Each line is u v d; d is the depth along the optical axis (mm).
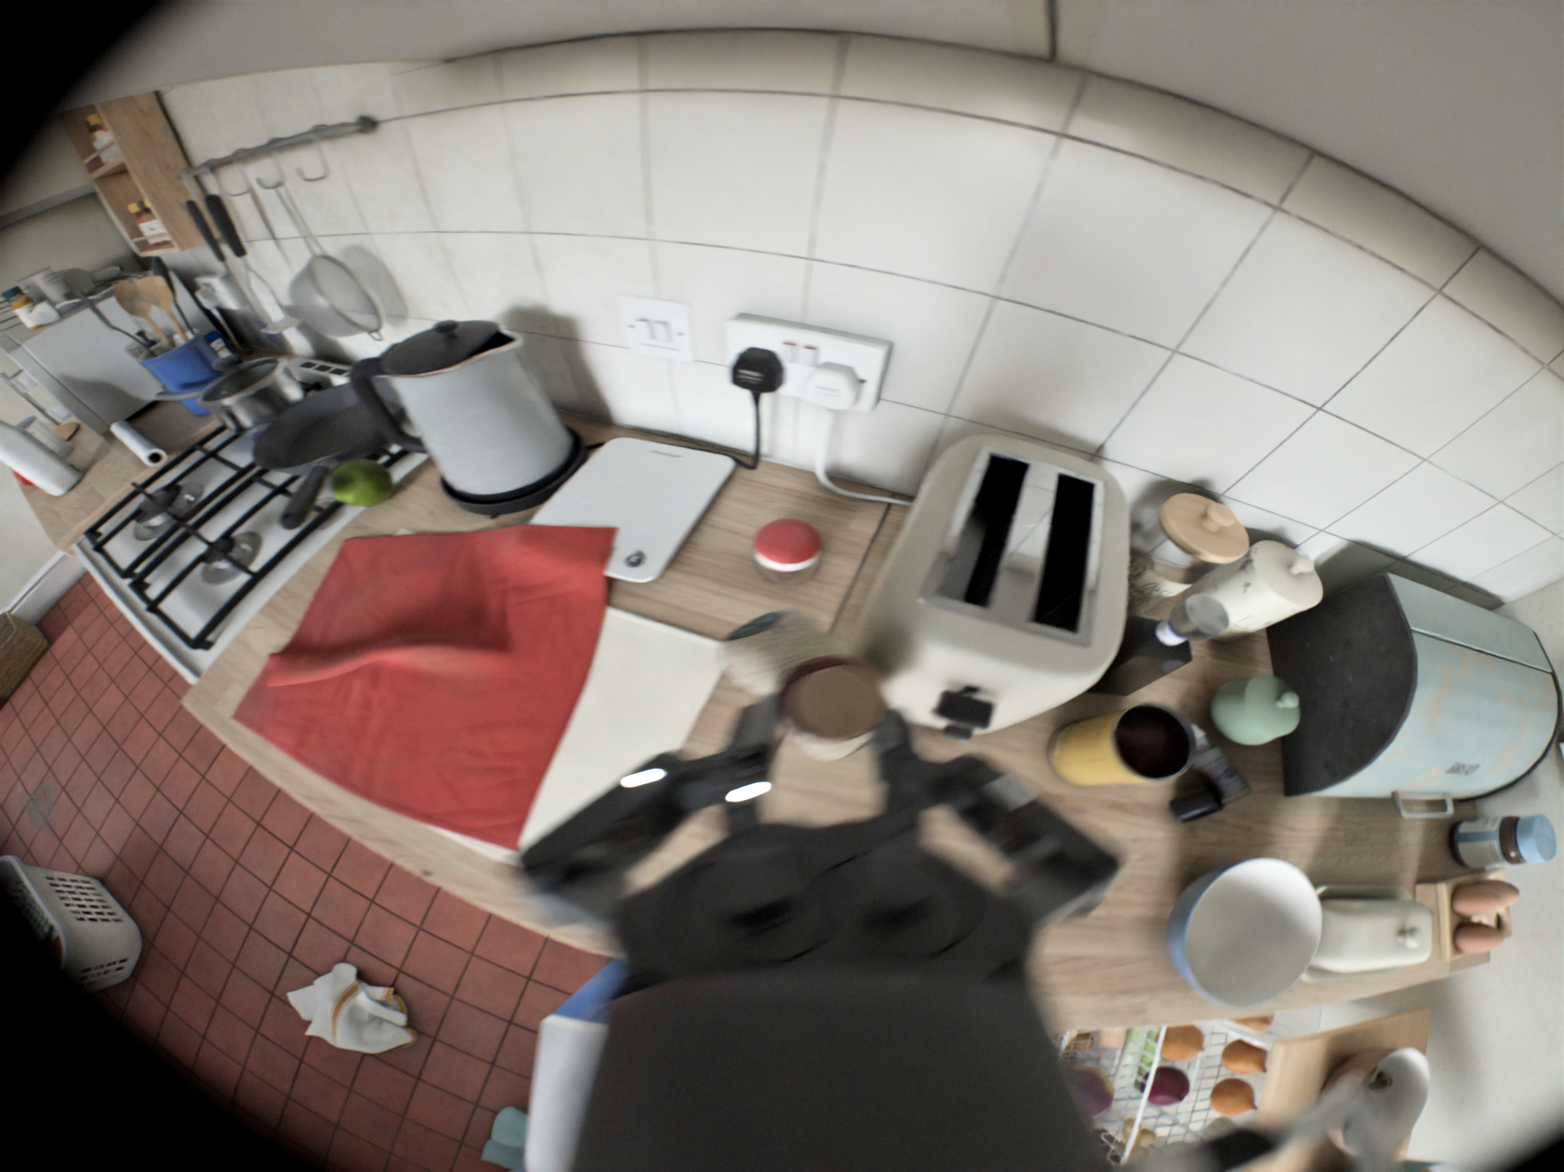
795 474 572
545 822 270
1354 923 243
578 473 489
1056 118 211
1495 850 283
